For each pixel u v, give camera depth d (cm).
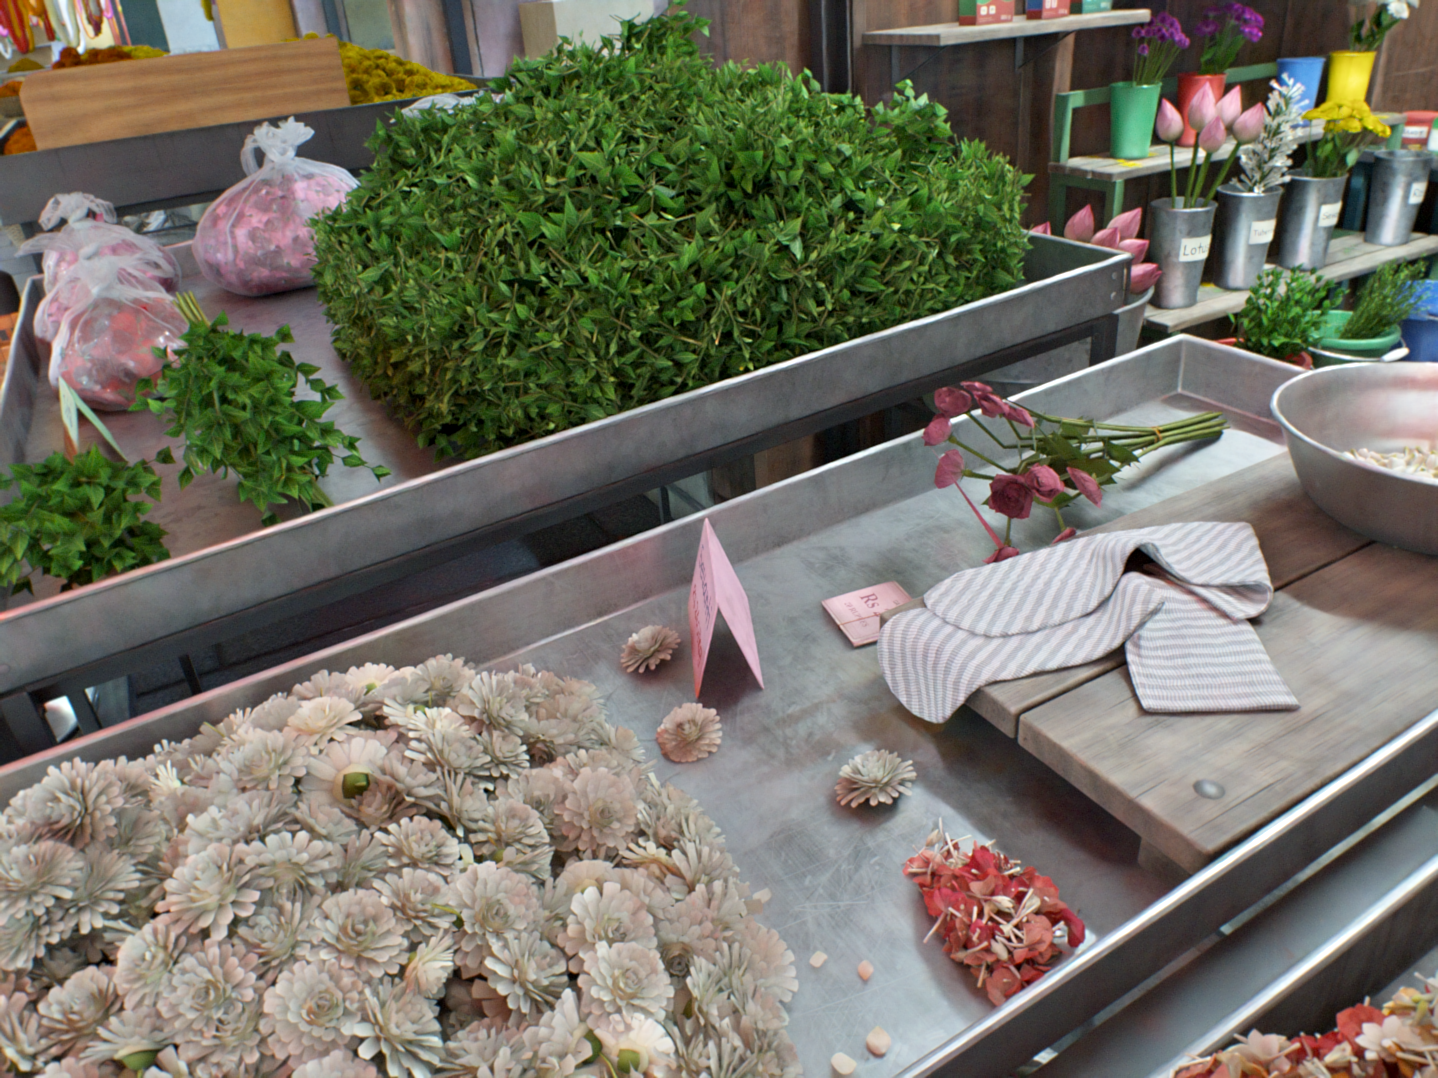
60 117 207.5
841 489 90.7
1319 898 53.4
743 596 82.0
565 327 88.6
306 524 76.8
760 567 87.6
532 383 90.2
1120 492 91.6
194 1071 40.4
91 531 74.2
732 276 93.0
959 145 119.4
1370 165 273.1
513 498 84.9
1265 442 96.4
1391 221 246.8
